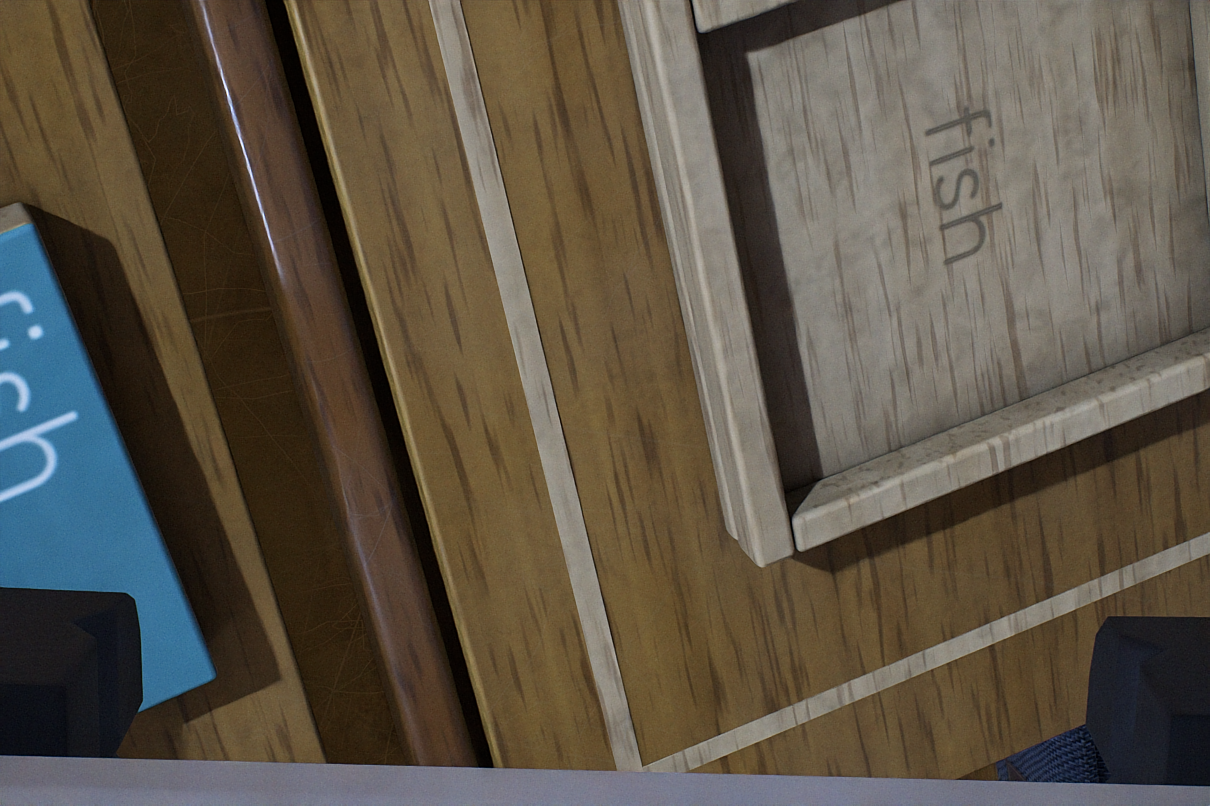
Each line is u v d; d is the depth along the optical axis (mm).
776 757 527
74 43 413
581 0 442
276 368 463
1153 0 477
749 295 471
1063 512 528
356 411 459
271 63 427
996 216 484
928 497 493
